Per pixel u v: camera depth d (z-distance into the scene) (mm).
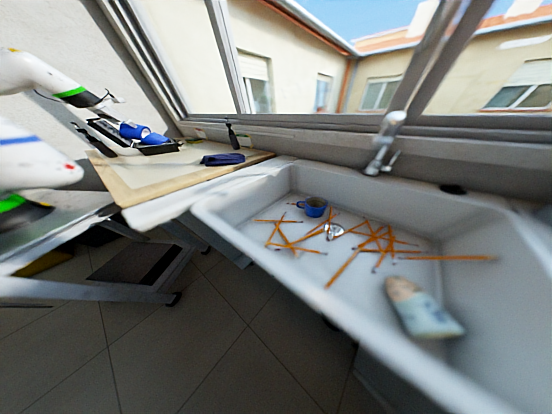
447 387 115
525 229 258
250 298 726
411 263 371
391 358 129
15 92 453
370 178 452
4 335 622
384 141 240
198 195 382
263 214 554
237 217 471
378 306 293
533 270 207
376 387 359
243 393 484
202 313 676
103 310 694
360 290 319
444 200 358
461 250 334
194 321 651
